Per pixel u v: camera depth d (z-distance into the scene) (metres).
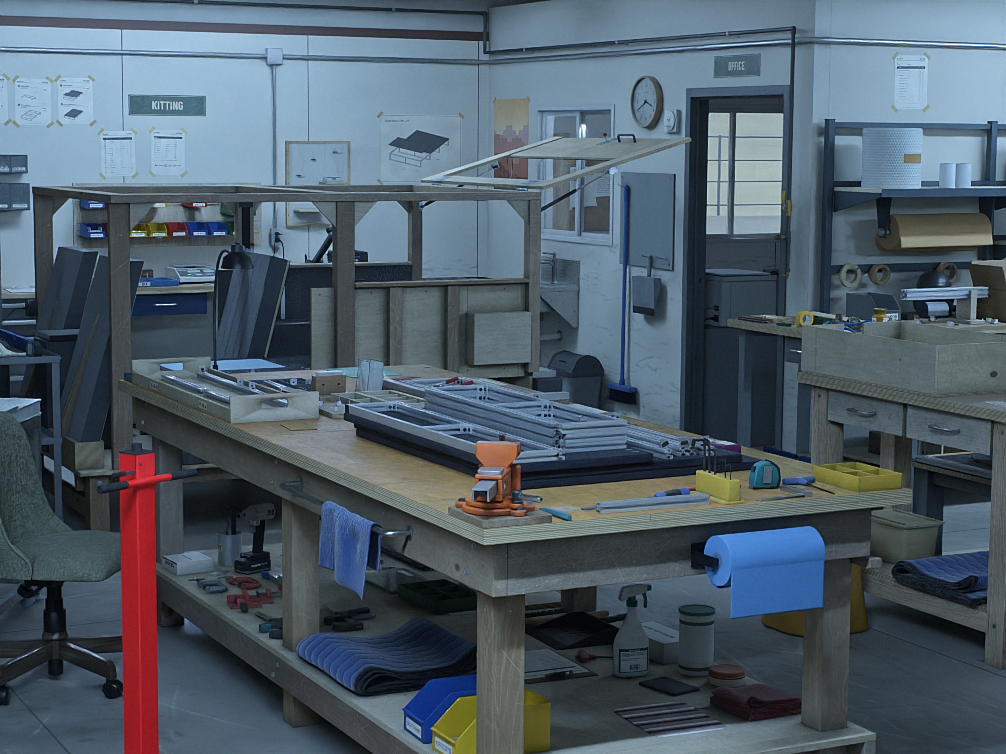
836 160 10.017
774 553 4.770
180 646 6.907
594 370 11.805
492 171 13.176
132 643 4.972
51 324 9.523
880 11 10.036
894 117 10.153
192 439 6.598
